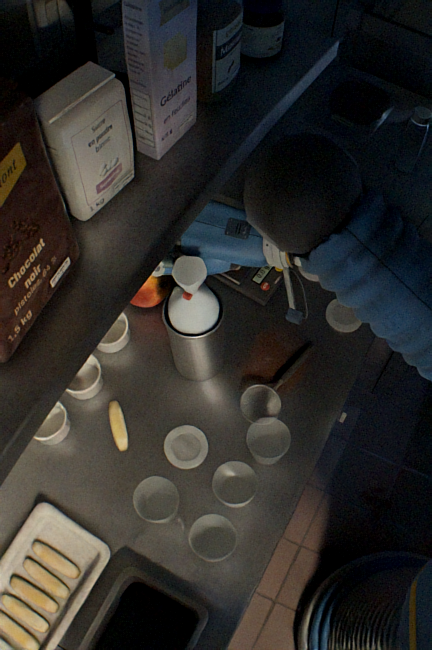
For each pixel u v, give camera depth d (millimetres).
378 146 1621
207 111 737
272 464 982
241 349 1105
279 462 988
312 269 497
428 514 1849
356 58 1872
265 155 474
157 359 1050
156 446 950
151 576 814
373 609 1169
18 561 759
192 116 699
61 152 499
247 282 1177
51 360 490
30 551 777
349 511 1802
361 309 521
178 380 1035
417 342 519
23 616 699
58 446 900
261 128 751
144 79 569
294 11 1530
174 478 924
